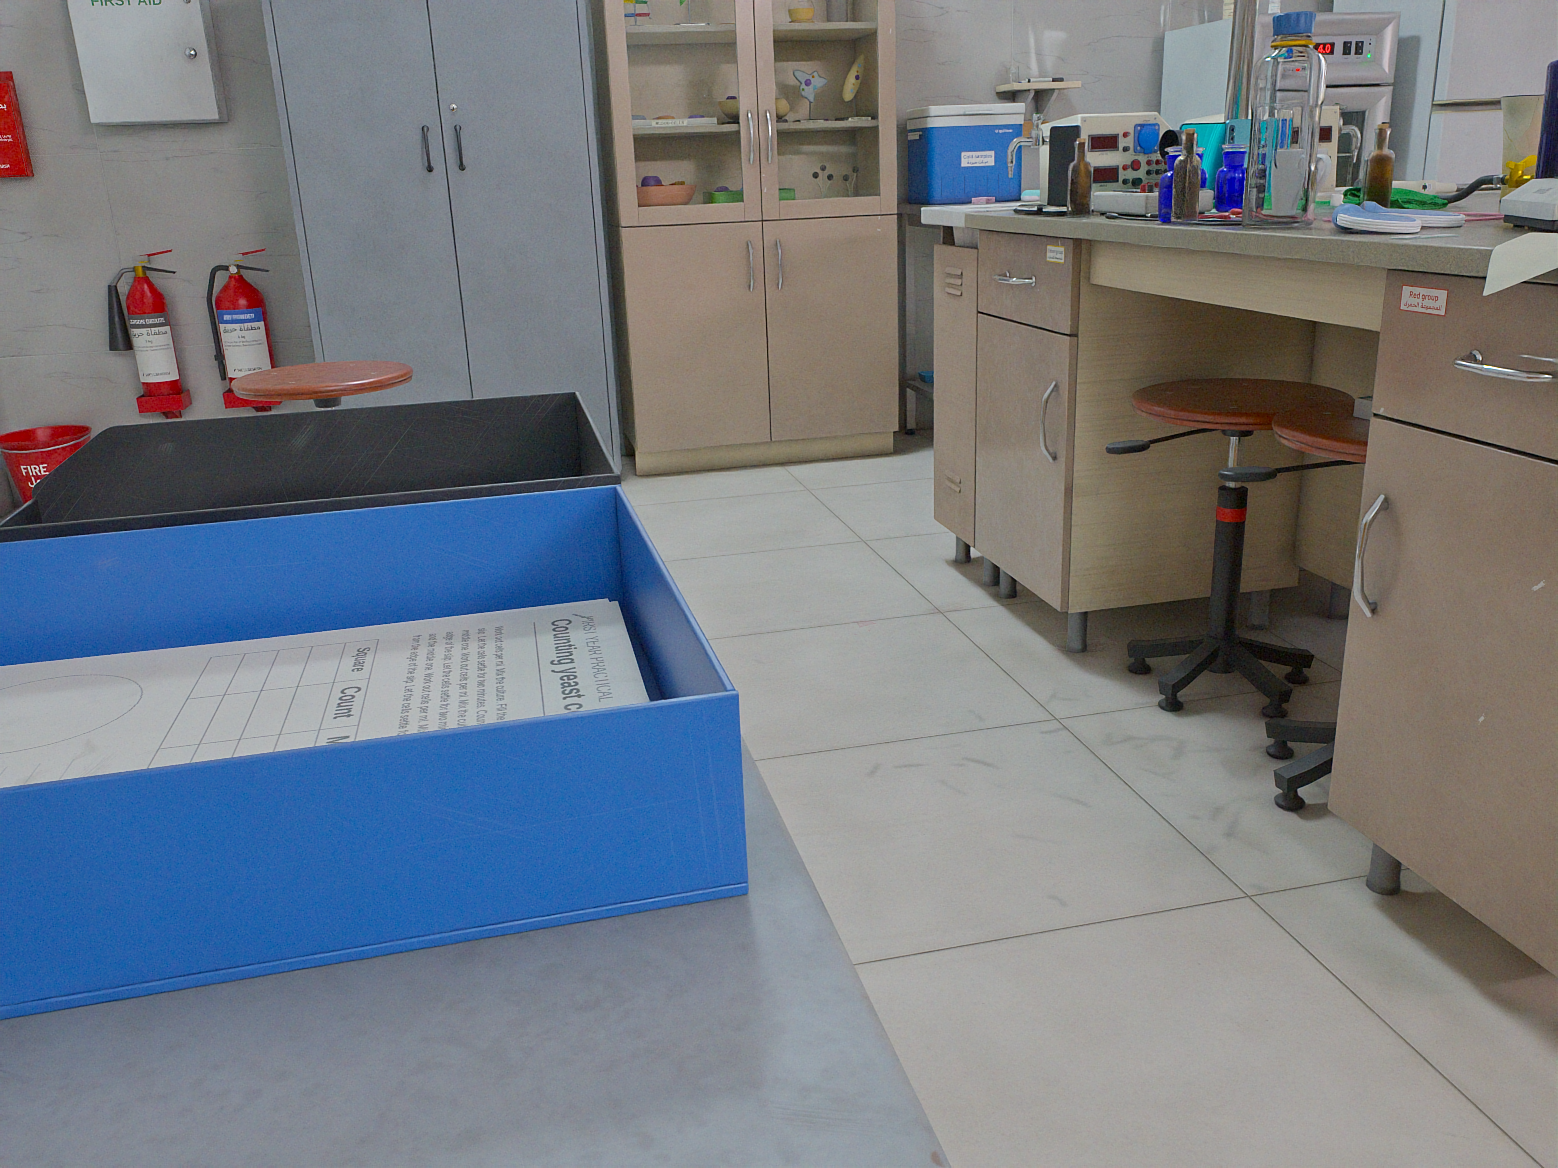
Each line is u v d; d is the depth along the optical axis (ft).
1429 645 4.838
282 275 13.423
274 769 1.023
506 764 1.070
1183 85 14.307
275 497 2.614
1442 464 4.669
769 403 13.649
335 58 11.701
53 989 1.033
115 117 12.217
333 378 8.553
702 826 1.134
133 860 1.017
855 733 7.301
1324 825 6.106
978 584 9.779
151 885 1.027
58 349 13.153
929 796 6.540
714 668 1.164
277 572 1.776
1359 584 5.062
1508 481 4.371
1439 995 4.857
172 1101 0.932
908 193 14.261
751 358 13.420
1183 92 14.322
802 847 6.100
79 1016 1.033
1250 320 7.799
